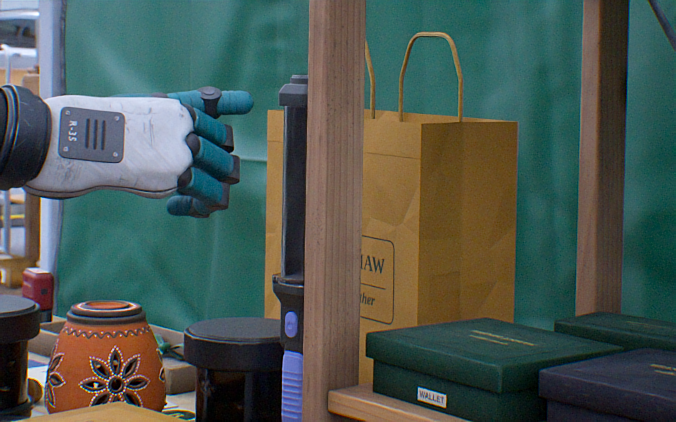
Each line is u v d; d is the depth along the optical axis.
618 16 1.356
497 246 1.367
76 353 1.433
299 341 1.279
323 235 1.149
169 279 2.163
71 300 2.353
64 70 2.365
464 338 1.132
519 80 1.647
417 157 1.313
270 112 1.503
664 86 1.509
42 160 0.957
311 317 1.159
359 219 1.170
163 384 1.470
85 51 2.306
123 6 2.222
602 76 1.345
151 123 0.985
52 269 2.392
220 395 1.369
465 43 1.707
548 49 1.609
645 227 1.521
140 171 0.973
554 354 1.081
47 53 2.393
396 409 1.100
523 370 1.051
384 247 1.353
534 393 1.064
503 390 1.040
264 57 1.981
